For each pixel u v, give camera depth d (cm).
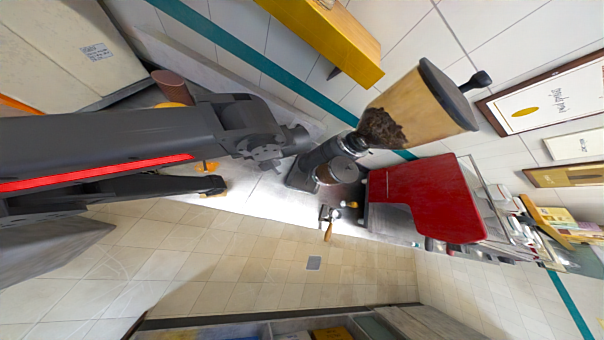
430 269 200.5
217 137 9.7
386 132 29.4
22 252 50.8
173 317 86.1
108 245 84.1
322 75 37.2
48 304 69.1
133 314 79.7
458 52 27.0
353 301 146.4
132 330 71.4
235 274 107.9
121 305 78.9
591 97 28.1
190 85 50.7
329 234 57.4
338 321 119.5
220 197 47.6
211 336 82.2
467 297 162.5
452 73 30.4
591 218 83.2
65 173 8.5
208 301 95.8
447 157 51.0
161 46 35.7
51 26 26.1
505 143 45.0
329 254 152.6
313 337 103.5
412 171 59.7
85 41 30.5
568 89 27.7
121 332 75.9
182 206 107.3
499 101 32.6
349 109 46.1
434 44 26.6
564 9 20.1
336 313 126.7
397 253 206.5
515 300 138.4
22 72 26.0
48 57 27.8
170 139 9.3
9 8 22.1
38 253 56.3
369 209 69.9
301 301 123.1
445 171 49.1
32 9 23.7
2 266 48.7
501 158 52.0
